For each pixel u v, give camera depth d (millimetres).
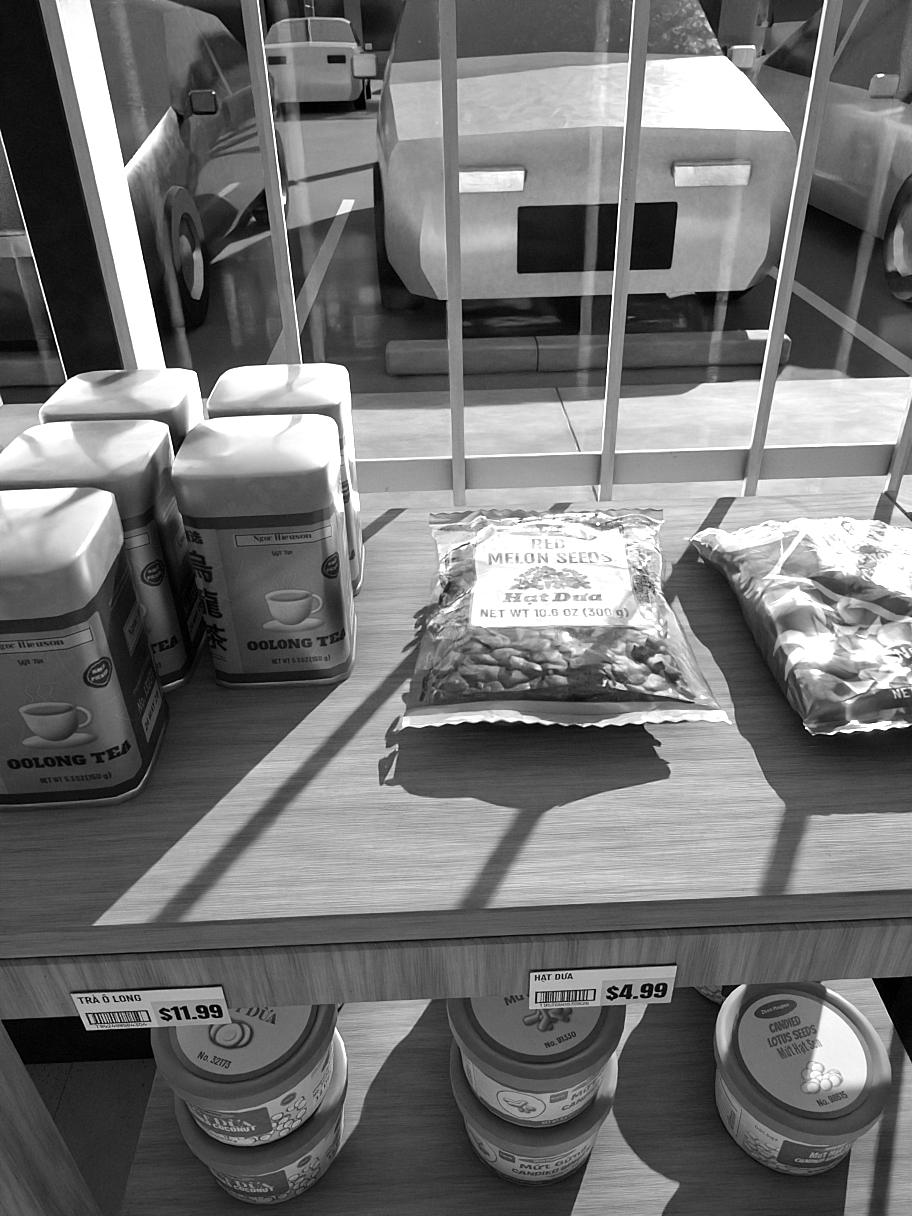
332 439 463
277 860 394
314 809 420
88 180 620
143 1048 1135
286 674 494
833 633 483
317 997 396
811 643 472
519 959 387
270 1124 549
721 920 380
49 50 604
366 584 589
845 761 441
